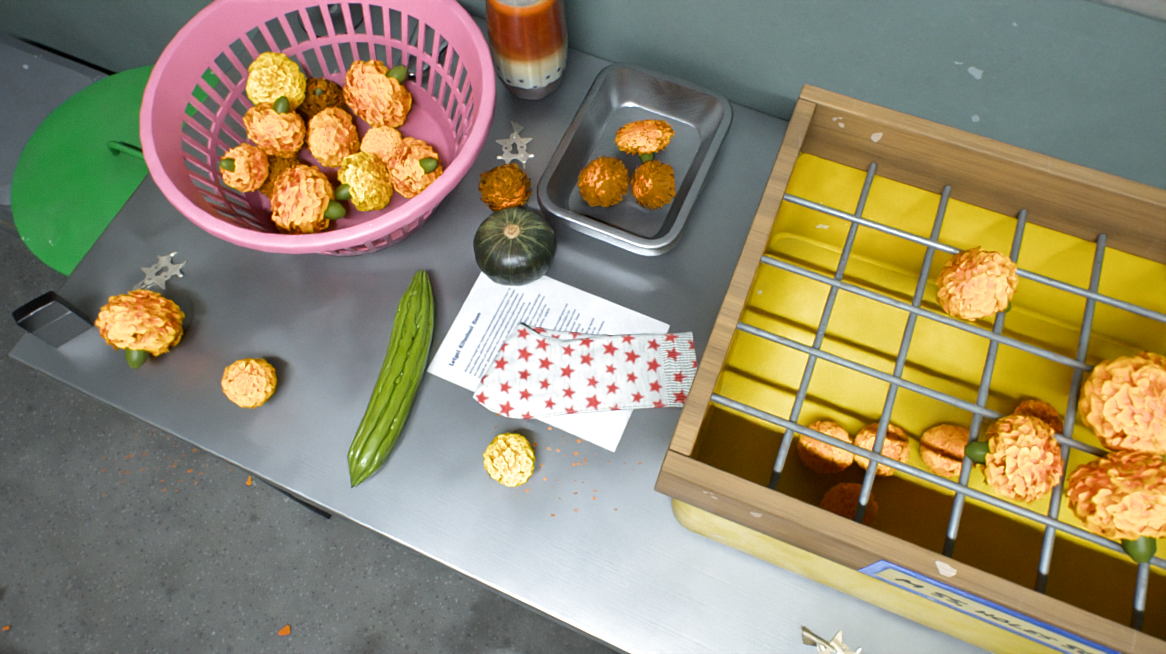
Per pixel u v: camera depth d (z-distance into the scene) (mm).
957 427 640
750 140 805
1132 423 492
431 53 845
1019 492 492
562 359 710
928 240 585
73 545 1433
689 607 632
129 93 1143
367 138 774
